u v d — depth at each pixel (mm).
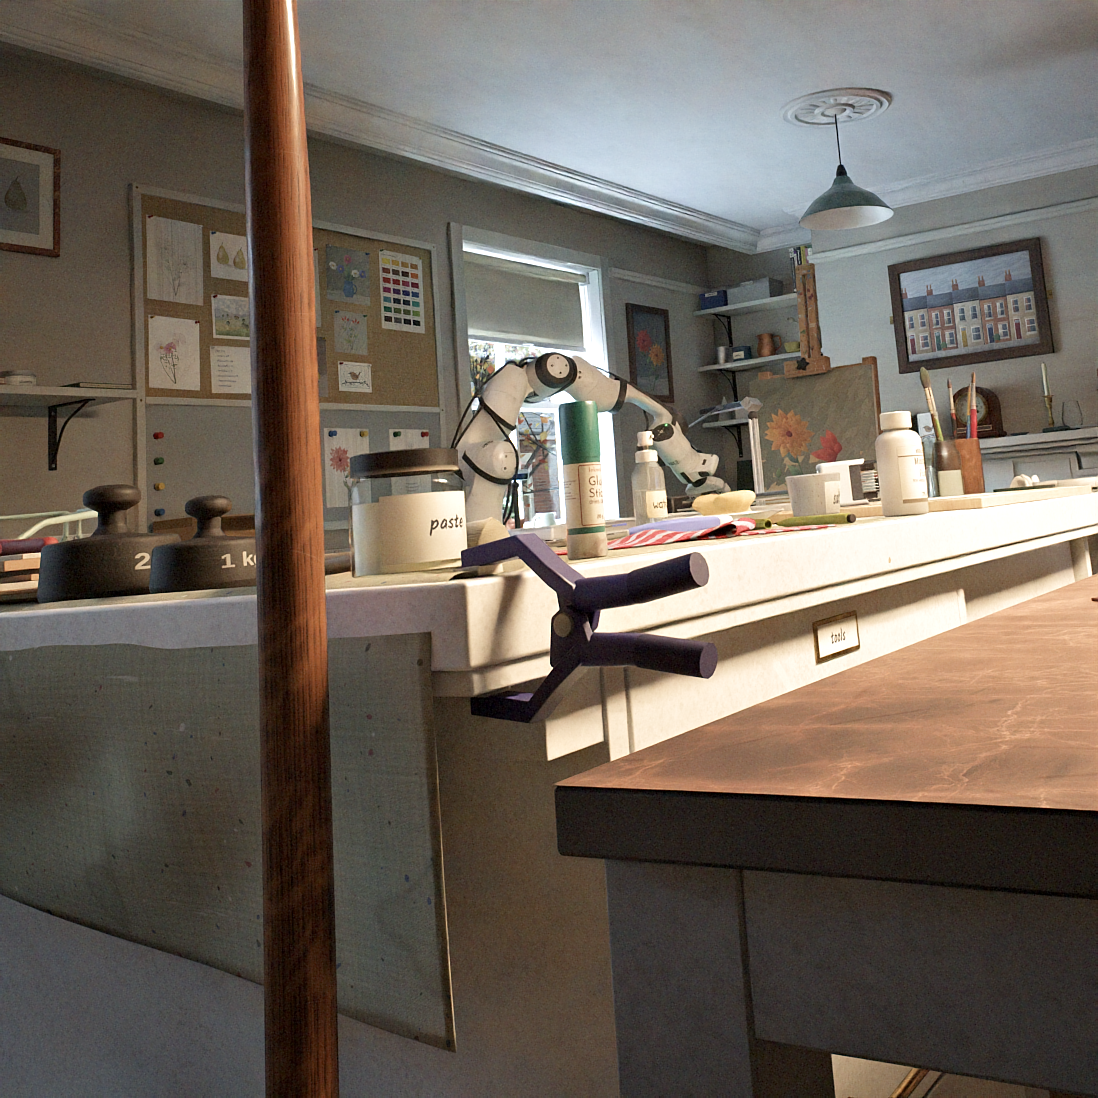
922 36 3879
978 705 447
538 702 604
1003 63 4197
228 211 3952
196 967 873
